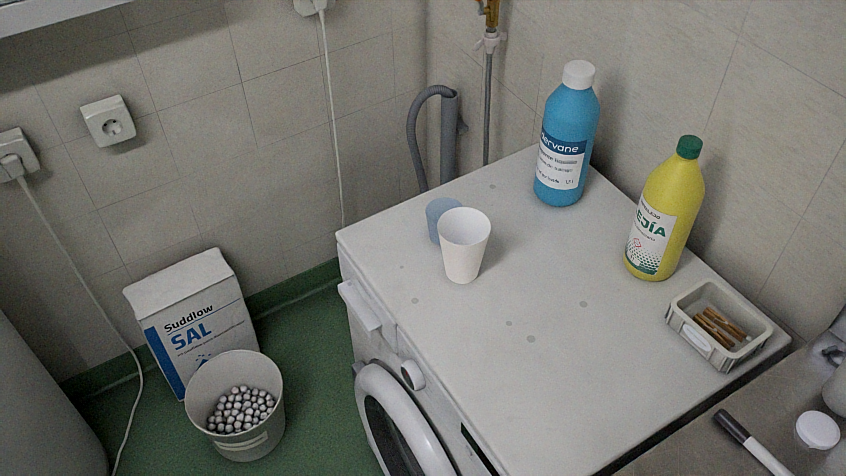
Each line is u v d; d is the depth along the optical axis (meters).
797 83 0.960
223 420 1.904
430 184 2.202
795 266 1.089
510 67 1.551
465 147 1.893
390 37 1.771
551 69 1.425
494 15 1.409
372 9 1.688
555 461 0.970
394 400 1.255
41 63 1.356
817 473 0.903
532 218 1.281
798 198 1.034
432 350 1.094
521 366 1.073
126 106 1.471
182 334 1.813
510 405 1.029
